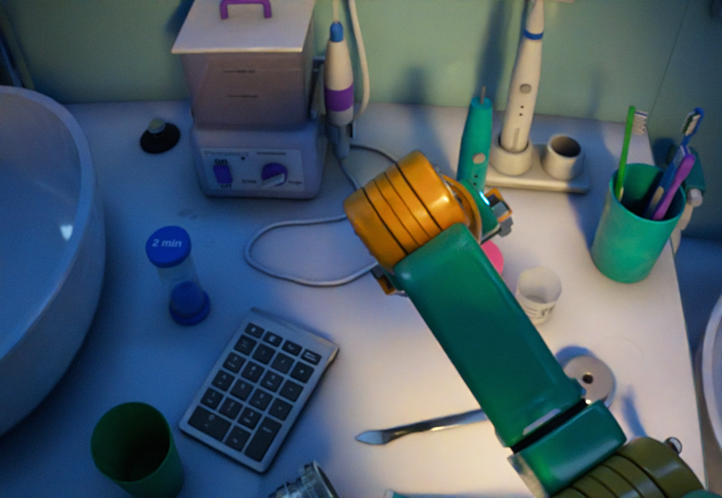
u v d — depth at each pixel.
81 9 0.712
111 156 0.788
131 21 0.733
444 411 0.650
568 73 0.795
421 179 0.383
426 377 0.666
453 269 0.381
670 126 0.851
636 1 0.701
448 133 0.824
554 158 0.763
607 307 0.715
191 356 0.664
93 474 0.598
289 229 0.743
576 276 0.732
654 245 0.675
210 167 0.714
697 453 0.640
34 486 0.587
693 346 0.935
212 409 0.629
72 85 0.808
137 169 0.779
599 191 0.792
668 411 0.660
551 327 0.700
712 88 0.792
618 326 0.705
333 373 0.663
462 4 0.722
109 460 0.560
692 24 0.718
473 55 0.781
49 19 0.720
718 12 0.686
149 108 0.831
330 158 0.796
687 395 0.670
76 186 0.678
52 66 0.780
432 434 0.639
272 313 0.692
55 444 0.609
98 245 0.604
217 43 0.592
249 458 0.608
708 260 1.009
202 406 0.628
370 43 0.771
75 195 0.688
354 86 0.825
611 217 0.672
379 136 0.816
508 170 0.773
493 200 0.533
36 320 0.515
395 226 0.386
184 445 0.619
